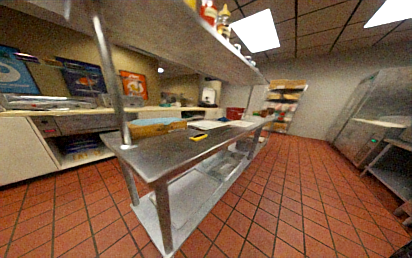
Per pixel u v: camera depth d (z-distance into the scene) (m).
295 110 2.913
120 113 0.322
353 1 1.297
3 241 0.636
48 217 0.771
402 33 1.780
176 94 6.125
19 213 0.787
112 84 0.288
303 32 1.881
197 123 0.818
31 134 0.933
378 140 1.328
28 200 0.886
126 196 0.968
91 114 1.171
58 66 1.243
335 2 1.321
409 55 1.980
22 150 0.925
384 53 2.118
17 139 0.891
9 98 0.967
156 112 1.721
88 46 2.318
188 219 0.591
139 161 0.288
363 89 2.082
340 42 2.108
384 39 1.951
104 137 0.445
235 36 2.093
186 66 0.618
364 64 2.284
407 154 1.219
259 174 1.373
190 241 0.681
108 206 0.871
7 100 0.916
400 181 1.094
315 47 2.328
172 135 0.516
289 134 3.419
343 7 1.381
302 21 1.641
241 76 0.776
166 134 0.527
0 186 0.946
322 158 1.902
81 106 1.241
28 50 1.855
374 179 1.395
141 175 0.238
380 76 1.838
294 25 1.730
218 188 0.822
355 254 0.661
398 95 1.788
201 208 0.694
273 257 0.629
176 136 0.505
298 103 2.837
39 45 1.913
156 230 0.565
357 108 2.077
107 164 1.413
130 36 0.347
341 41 2.075
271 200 1.006
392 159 1.288
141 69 3.176
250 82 0.970
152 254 0.615
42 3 1.030
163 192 0.312
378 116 1.960
